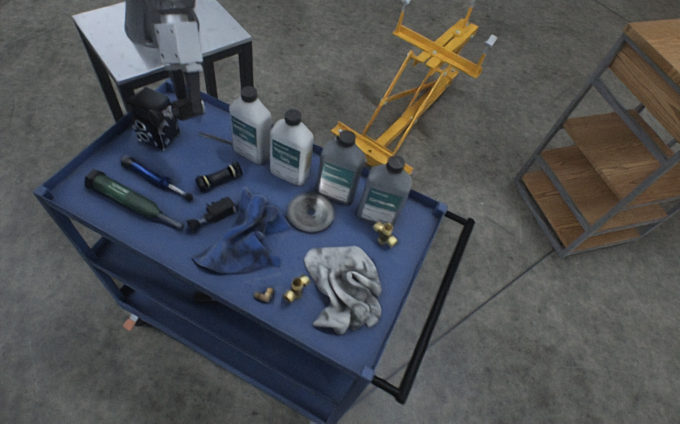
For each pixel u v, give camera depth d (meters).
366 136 2.407
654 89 1.624
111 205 1.112
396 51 3.010
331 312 0.991
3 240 1.941
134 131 1.256
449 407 1.744
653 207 2.113
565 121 2.064
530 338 1.943
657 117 1.631
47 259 1.913
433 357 1.850
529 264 2.159
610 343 1.970
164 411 1.630
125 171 1.175
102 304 1.828
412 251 1.130
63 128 2.329
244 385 1.710
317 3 3.235
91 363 1.696
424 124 2.635
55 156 2.222
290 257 1.083
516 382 1.828
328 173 1.108
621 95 2.999
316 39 2.991
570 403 1.803
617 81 3.084
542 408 1.780
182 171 1.195
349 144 1.019
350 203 1.189
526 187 2.439
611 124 2.086
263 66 2.777
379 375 1.785
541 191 2.349
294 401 1.511
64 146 2.263
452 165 2.473
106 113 2.419
